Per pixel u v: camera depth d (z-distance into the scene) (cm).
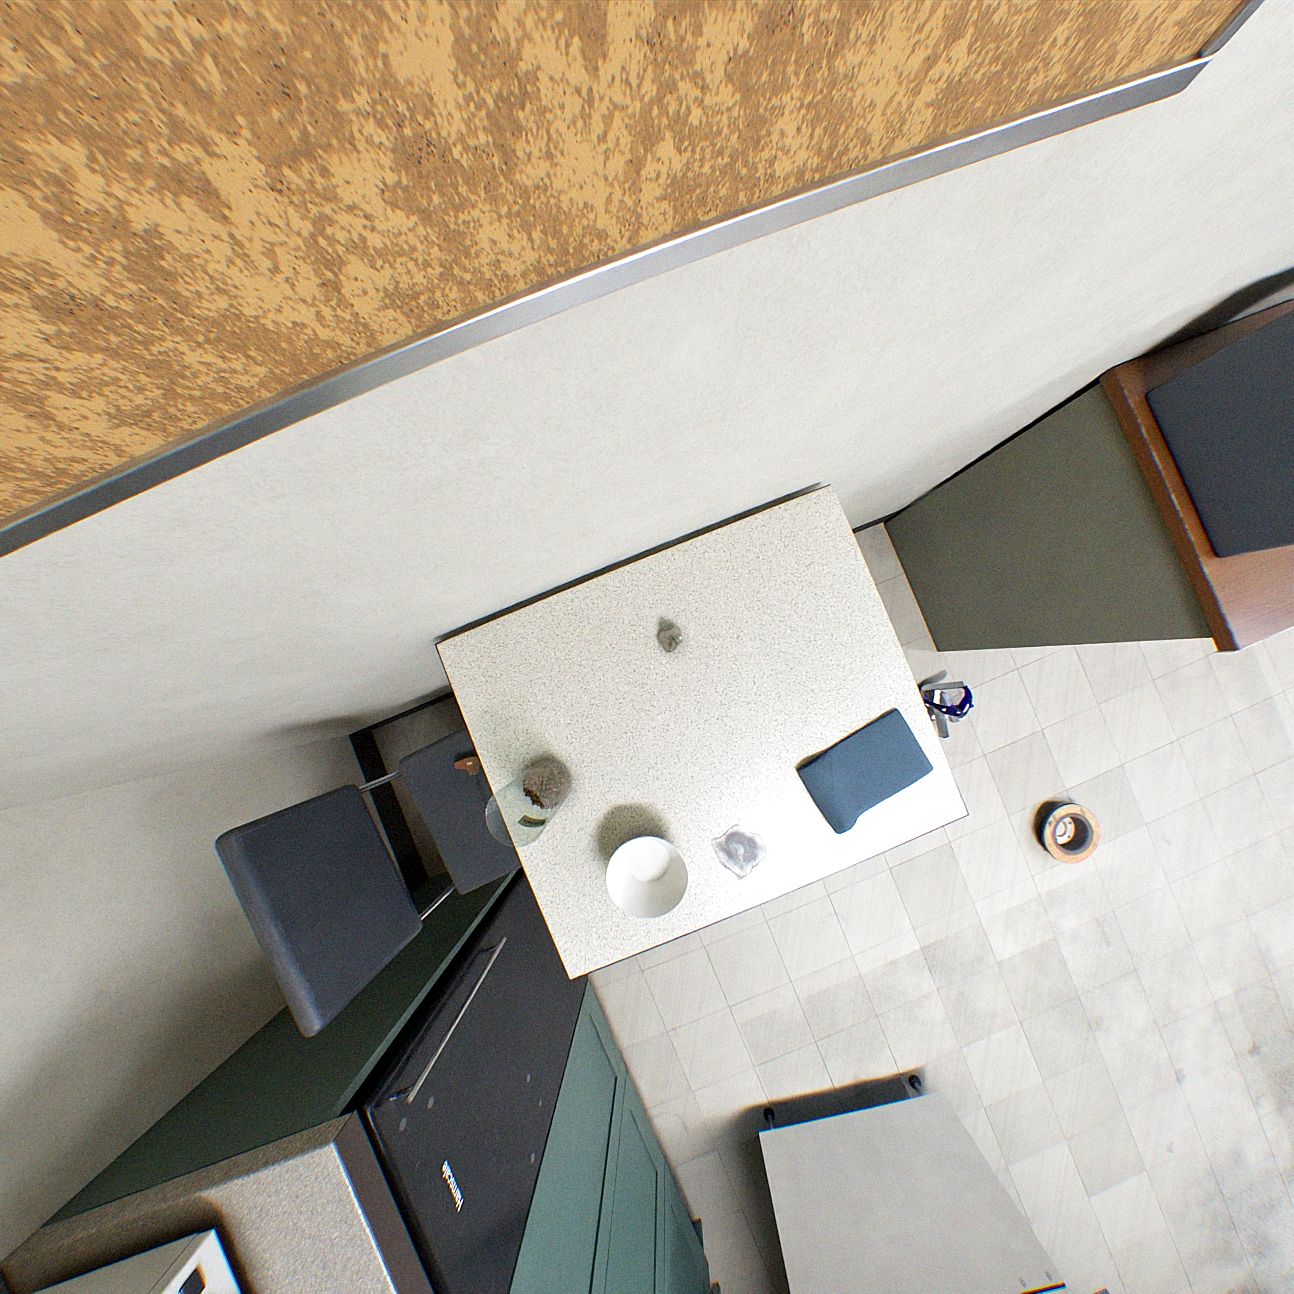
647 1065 132.0
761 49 12.0
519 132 11.8
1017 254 27.8
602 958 60.4
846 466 61.8
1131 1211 130.3
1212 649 135.6
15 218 9.4
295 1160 43.1
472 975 76.8
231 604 31.6
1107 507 71.8
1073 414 71.1
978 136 16.9
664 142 13.5
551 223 14.6
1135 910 133.2
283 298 13.4
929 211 21.5
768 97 13.3
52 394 13.1
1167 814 134.2
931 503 112.4
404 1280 44.0
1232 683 135.3
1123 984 132.5
